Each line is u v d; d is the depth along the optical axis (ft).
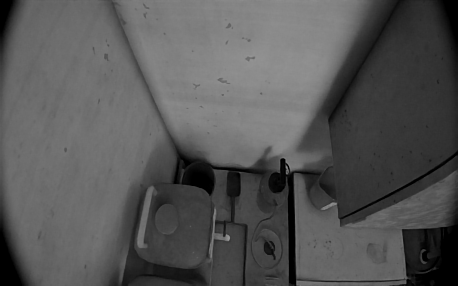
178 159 3.741
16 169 0.853
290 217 3.745
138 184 2.229
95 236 1.509
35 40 0.915
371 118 1.572
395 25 1.304
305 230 3.380
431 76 0.995
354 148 1.802
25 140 0.904
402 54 1.238
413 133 1.126
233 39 1.726
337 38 1.603
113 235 1.766
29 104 0.917
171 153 3.318
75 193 1.288
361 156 1.683
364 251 3.226
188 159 3.872
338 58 1.754
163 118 2.819
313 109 2.343
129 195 2.040
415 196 1.105
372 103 1.567
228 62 1.928
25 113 0.897
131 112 1.992
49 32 0.999
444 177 0.883
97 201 1.530
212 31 1.686
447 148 0.871
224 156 3.603
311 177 3.715
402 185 1.189
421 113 1.068
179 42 1.803
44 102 1.012
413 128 1.128
